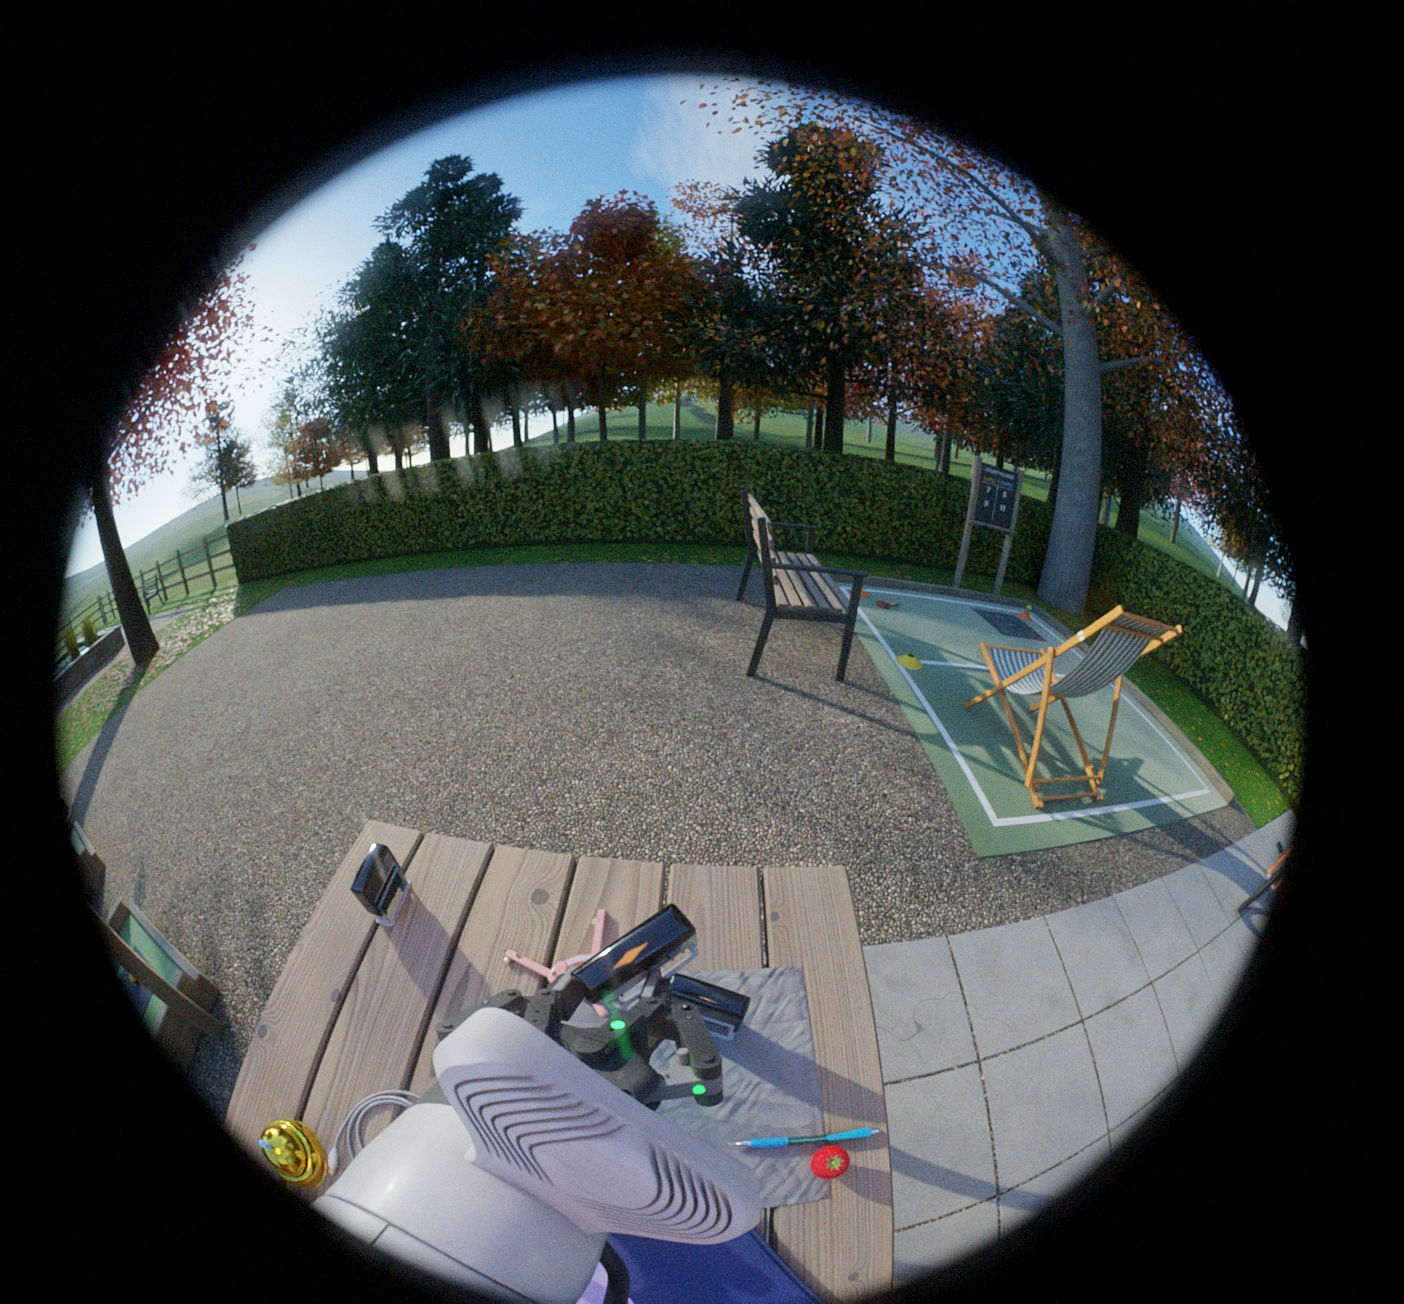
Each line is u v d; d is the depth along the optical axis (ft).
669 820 5.276
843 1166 0.687
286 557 17.015
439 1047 0.221
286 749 5.907
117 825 3.280
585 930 1.534
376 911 1.352
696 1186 0.186
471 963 1.355
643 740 6.572
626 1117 0.224
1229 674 6.511
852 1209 0.607
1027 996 2.903
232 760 5.464
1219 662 6.959
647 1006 0.625
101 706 6.349
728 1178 0.202
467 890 1.633
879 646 9.433
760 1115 0.940
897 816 5.255
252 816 4.527
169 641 11.085
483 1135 0.197
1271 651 4.427
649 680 8.014
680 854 4.844
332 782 5.391
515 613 10.730
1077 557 12.400
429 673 8.175
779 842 4.985
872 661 8.854
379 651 9.068
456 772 5.819
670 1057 1.123
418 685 7.783
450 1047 0.215
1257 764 4.928
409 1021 1.102
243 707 6.928
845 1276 0.381
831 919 1.572
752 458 14.711
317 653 9.097
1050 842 4.549
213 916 2.992
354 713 6.927
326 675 8.126
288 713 6.827
